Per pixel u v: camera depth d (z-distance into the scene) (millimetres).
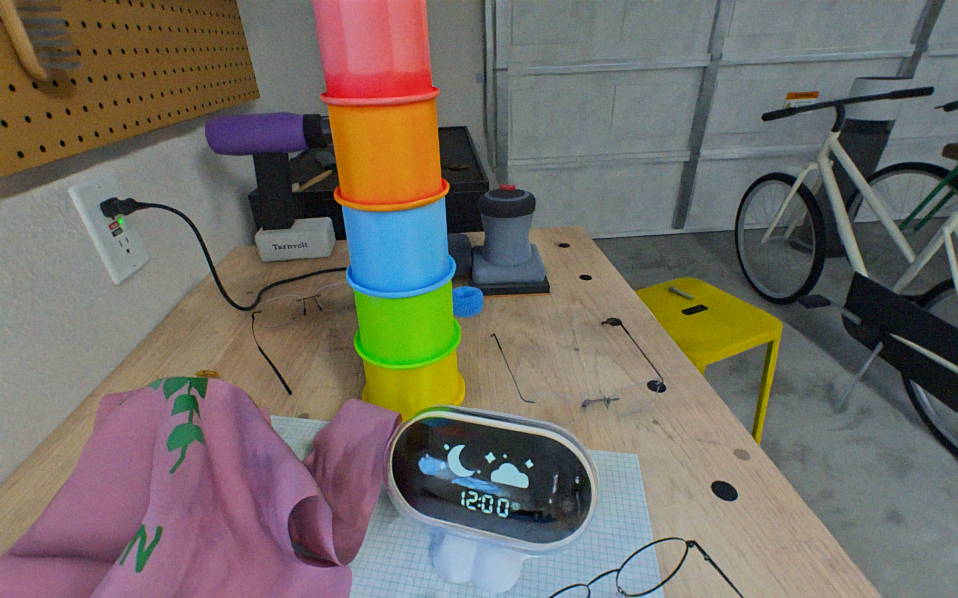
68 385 449
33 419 409
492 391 446
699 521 319
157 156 614
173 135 654
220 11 775
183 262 657
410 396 392
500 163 2747
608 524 320
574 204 2946
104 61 495
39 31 380
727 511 325
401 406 398
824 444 1486
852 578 283
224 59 778
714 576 287
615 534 313
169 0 626
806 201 1898
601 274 657
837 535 1219
